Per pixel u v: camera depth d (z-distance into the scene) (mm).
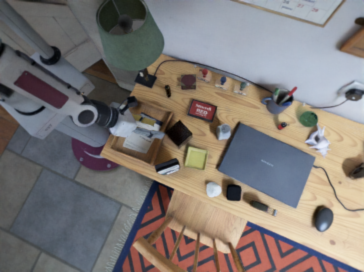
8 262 1613
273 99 924
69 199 1697
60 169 1758
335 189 916
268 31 741
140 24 991
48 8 1323
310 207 905
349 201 902
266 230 1563
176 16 852
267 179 918
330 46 696
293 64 837
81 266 1579
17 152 1813
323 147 916
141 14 793
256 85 1071
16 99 825
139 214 1638
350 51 658
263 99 947
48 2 1309
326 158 947
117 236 1615
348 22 603
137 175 1713
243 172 930
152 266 1548
